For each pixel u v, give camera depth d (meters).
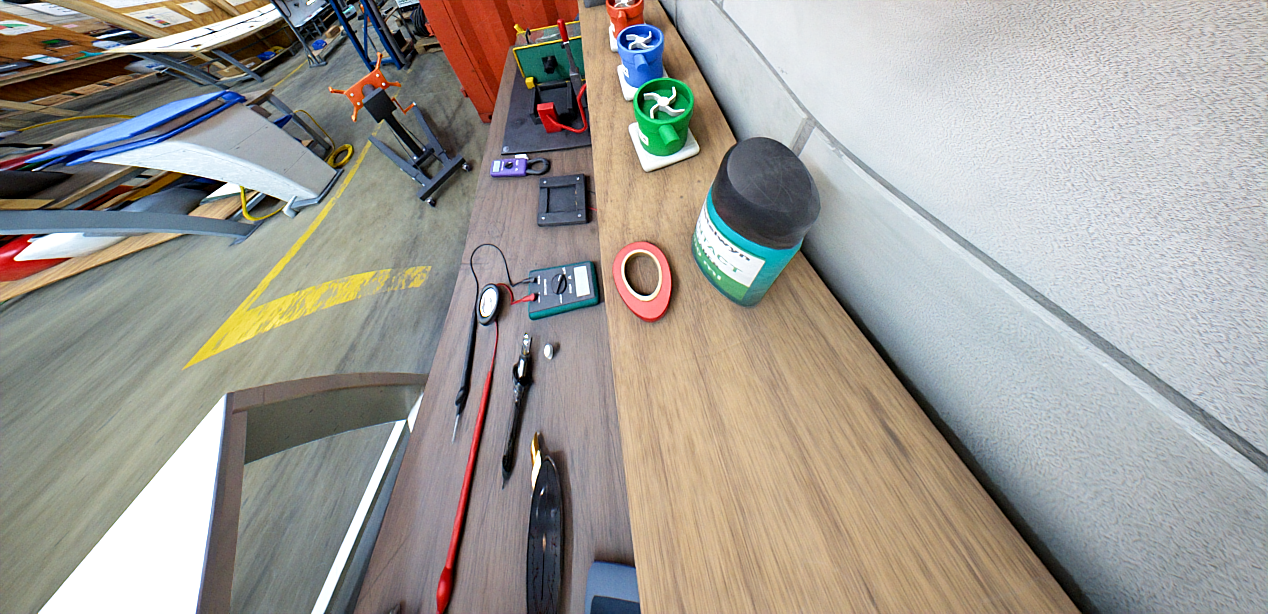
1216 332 0.114
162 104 3.906
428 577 0.415
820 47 0.193
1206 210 0.105
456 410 0.469
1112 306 0.124
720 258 0.180
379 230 1.466
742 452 0.177
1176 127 0.102
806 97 0.215
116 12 3.536
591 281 0.525
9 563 1.146
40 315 1.758
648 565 0.168
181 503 0.521
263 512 0.974
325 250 1.443
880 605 0.162
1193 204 0.106
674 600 0.164
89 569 0.524
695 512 0.171
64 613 0.510
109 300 1.674
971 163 0.131
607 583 0.375
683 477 0.175
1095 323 0.129
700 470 0.176
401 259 1.306
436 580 0.412
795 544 0.167
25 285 1.742
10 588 1.111
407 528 0.435
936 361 0.185
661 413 0.185
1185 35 0.097
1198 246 0.108
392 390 0.823
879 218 0.174
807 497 0.172
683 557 0.167
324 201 1.717
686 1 0.577
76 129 3.823
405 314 1.127
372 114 1.427
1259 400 0.115
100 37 5.409
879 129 0.156
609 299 0.226
